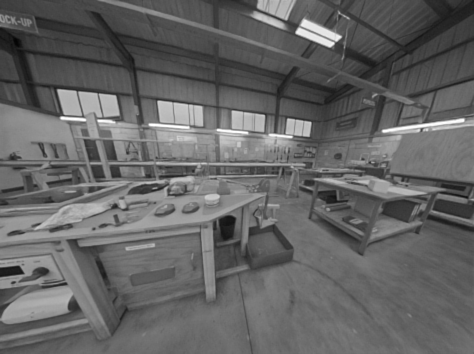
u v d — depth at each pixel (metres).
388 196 1.039
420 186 1.502
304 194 3.268
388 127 4.105
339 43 3.724
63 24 3.067
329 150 6.298
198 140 5.136
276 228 1.464
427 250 1.286
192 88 4.758
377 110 4.273
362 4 2.748
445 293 0.844
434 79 3.093
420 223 1.521
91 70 3.848
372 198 1.132
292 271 1.042
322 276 0.999
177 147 1.270
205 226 0.642
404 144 2.199
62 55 3.472
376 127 4.433
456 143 1.657
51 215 0.560
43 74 3.540
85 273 0.512
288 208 2.345
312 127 6.644
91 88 3.846
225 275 0.983
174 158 4.631
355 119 5.027
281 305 0.794
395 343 0.609
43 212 0.566
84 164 1.853
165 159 4.480
